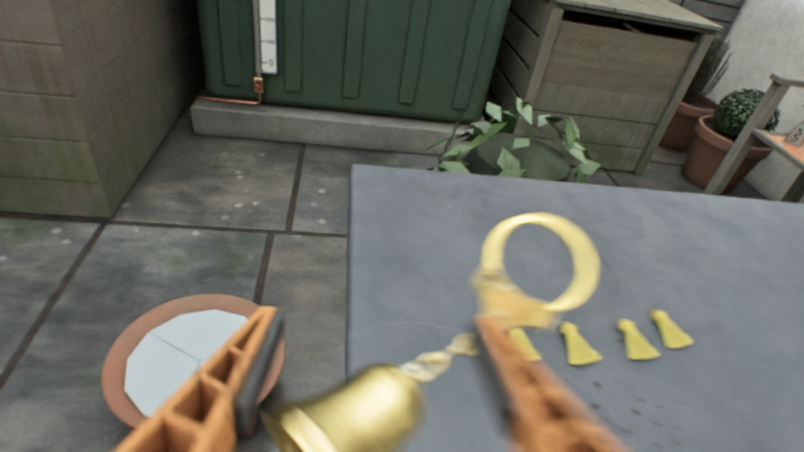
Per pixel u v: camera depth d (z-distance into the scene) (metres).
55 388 0.978
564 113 2.002
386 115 2.009
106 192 1.360
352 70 1.820
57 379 0.994
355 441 0.081
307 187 1.708
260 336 0.087
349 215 0.367
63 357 1.037
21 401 0.944
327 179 1.769
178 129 1.887
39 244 1.287
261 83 1.779
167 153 1.739
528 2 1.963
